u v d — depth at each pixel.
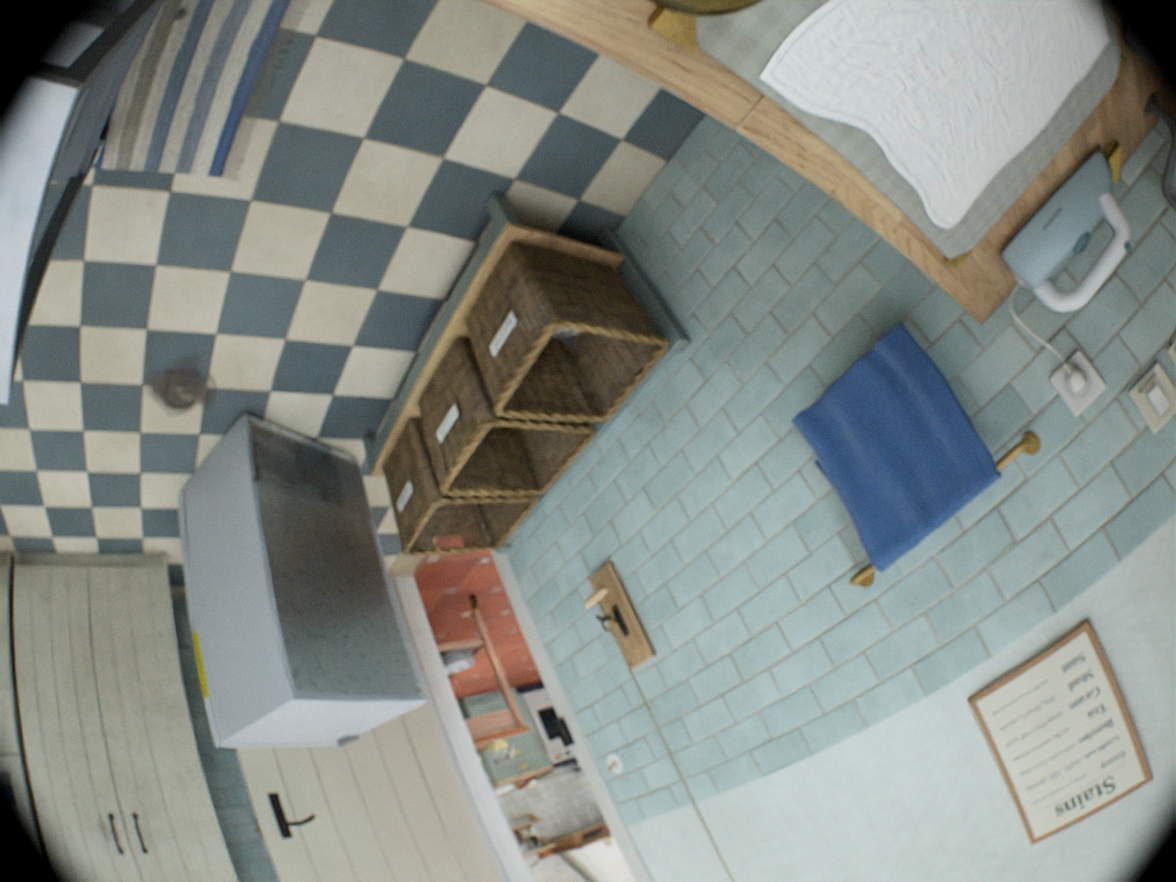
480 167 1.331
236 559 1.428
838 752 1.136
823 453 1.111
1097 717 0.721
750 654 1.321
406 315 1.617
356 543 1.745
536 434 1.793
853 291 1.152
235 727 1.282
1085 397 0.792
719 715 1.373
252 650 1.309
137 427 1.427
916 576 1.045
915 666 1.028
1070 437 0.823
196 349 1.349
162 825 1.293
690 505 1.466
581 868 5.256
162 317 1.216
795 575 1.248
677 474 1.498
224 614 1.403
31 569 1.458
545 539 1.875
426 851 1.999
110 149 0.813
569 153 1.397
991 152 0.536
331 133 1.086
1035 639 0.853
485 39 1.053
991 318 0.935
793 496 1.259
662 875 1.476
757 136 0.437
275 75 0.911
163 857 1.220
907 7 0.345
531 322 1.283
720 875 1.329
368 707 1.455
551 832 5.501
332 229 1.288
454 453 1.514
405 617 2.747
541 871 5.142
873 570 1.040
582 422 1.615
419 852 1.982
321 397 1.717
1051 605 0.834
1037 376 0.871
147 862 1.169
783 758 1.231
